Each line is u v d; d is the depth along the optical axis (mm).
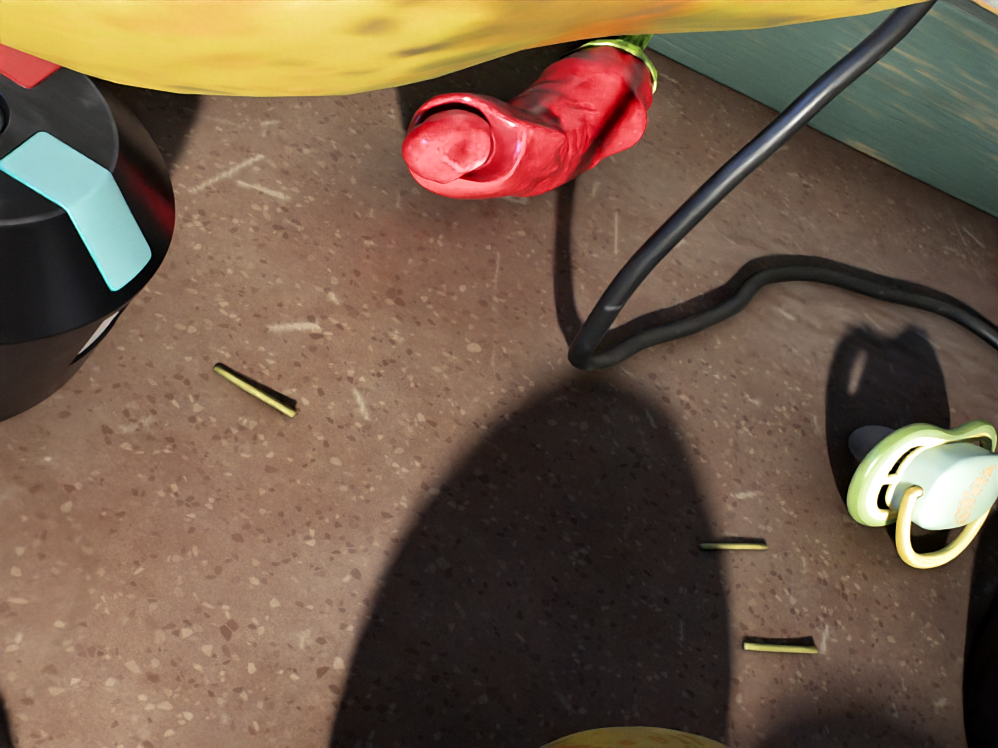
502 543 343
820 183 526
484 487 350
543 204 431
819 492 418
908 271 522
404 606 317
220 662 285
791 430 428
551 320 401
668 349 421
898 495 409
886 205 543
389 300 372
